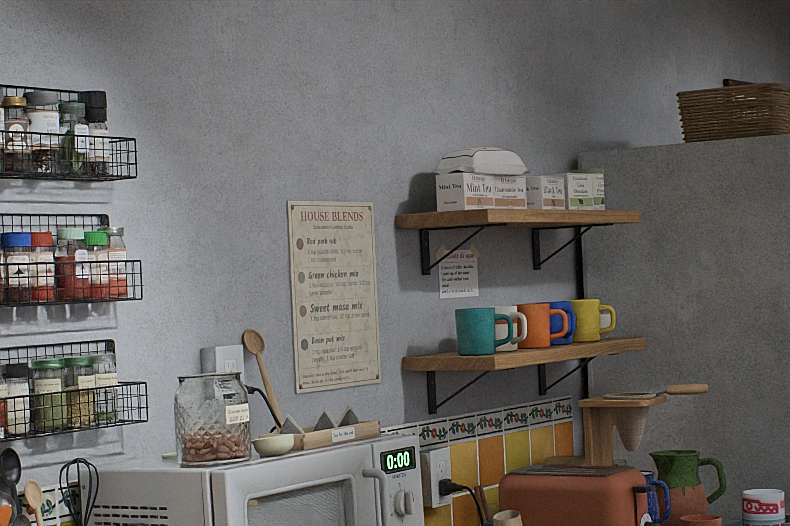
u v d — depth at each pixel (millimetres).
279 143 3060
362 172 3270
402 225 3341
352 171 3242
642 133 4287
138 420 2626
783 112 3794
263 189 3016
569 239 3944
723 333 3721
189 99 2862
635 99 4262
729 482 3719
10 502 2462
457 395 3515
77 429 2510
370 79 3305
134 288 2625
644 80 4310
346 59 3242
